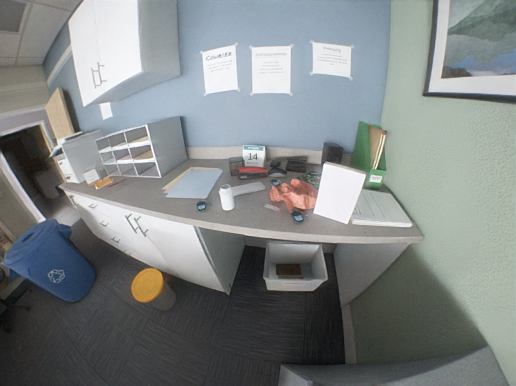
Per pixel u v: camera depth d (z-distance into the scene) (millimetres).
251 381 514
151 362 516
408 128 461
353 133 773
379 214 458
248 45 605
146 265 1198
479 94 122
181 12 486
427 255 331
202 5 464
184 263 827
